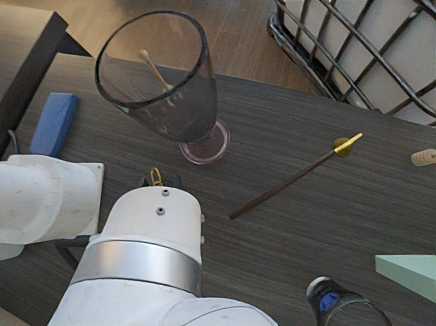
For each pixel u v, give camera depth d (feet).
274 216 0.877
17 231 0.741
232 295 0.824
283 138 0.947
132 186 0.987
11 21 1.449
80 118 1.126
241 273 0.841
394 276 0.659
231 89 1.036
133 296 0.259
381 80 2.484
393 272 0.665
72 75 1.217
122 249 0.308
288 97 0.989
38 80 1.446
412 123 0.883
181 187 0.584
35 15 1.425
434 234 0.769
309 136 0.934
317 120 0.946
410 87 2.095
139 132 1.048
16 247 0.947
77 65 1.232
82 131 1.102
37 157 0.813
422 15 1.715
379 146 0.882
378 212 0.821
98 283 0.264
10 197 0.620
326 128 0.932
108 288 0.259
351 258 0.796
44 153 1.046
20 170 0.695
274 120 0.972
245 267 0.844
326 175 0.886
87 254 0.319
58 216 0.748
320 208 0.859
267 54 4.441
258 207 0.894
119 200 0.475
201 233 0.899
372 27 2.207
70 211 0.803
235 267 0.849
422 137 0.863
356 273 0.779
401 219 0.800
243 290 0.823
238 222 0.890
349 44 2.664
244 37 4.628
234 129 0.986
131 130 1.057
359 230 0.816
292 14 3.337
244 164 0.943
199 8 5.044
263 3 4.827
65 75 1.227
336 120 0.934
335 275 0.789
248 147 0.958
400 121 0.893
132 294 0.260
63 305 0.258
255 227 0.877
